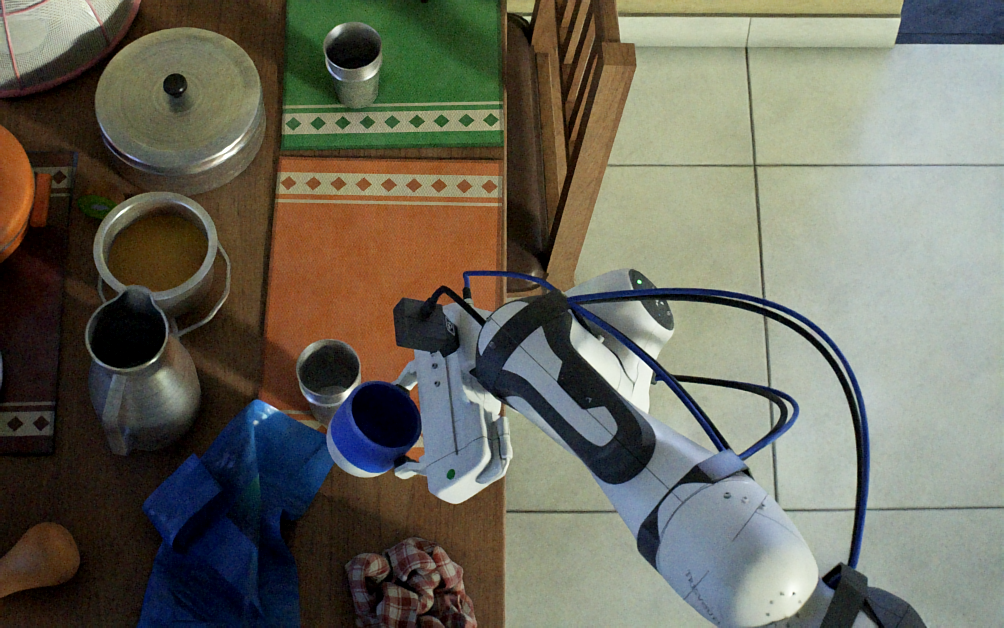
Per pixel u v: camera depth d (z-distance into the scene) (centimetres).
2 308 250.5
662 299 192.1
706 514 172.1
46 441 241.3
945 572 312.9
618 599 311.0
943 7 368.5
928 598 310.8
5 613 230.6
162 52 262.1
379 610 226.8
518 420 326.7
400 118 265.2
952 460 322.7
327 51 260.7
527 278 215.6
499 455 205.9
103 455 241.0
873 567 313.5
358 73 258.2
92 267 254.1
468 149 263.1
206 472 232.5
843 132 354.7
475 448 206.3
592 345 194.7
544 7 303.2
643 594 311.4
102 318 231.0
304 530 236.2
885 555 314.5
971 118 356.2
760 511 171.5
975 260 341.5
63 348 248.3
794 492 320.1
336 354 239.8
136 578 233.0
